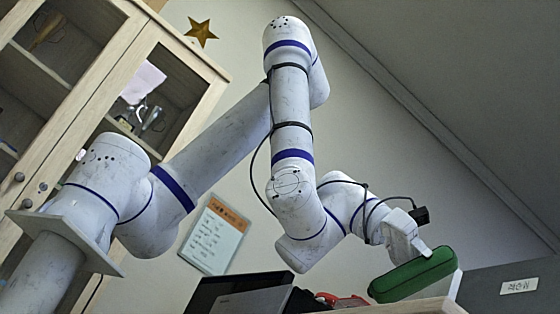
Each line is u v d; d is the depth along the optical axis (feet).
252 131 5.883
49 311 4.623
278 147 4.859
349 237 10.725
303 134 4.937
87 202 4.895
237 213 9.574
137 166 5.239
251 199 9.802
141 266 8.506
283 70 5.424
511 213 13.505
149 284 8.503
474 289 10.972
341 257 10.515
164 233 5.630
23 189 6.731
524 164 12.642
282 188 4.523
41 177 6.826
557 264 9.885
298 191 4.468
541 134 11.828
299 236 4.721
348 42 11.808
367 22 11.388
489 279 10.847
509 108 11.648
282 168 4.683
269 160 10.190
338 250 10.517
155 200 5.497
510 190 13.414
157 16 8.177
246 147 5.897
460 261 12.168
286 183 4.542
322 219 4.730
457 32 10.778
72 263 4.780
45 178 6.849
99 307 8.028
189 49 8.374
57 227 4.664
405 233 4.452
